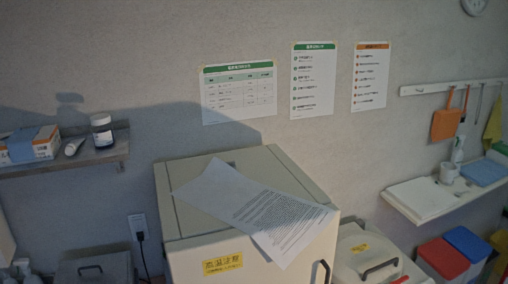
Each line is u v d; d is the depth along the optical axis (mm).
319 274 887
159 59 1036
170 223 772
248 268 776
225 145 1232
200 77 1109
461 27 1502
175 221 780
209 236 734
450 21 1458
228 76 1145
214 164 1001
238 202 856
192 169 1027
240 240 736
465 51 1571
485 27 1582
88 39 927
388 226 1793
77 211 1094
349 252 1320
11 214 992
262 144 1290
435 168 1789
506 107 1935
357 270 1220
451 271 1696
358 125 1441
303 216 801
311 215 804
